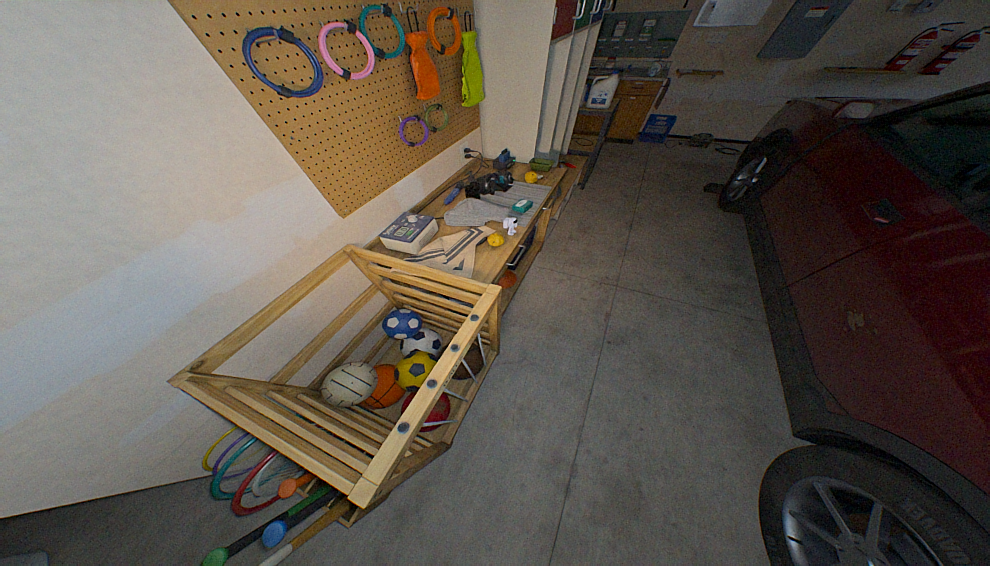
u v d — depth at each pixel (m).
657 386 1.380
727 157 3.144
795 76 2.735
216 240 0.592
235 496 0.659
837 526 0.866
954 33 2.207
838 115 1.324
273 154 0.624
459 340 0.648
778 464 1.027
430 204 1.247
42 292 0.417
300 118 0.625
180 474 0.730
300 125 0.631
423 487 1.135
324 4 0.578
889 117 1.264
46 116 0.364
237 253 0.639
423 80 0.870
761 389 1.349
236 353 0.735
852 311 0.989
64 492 0.532
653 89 2.885
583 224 2.364
